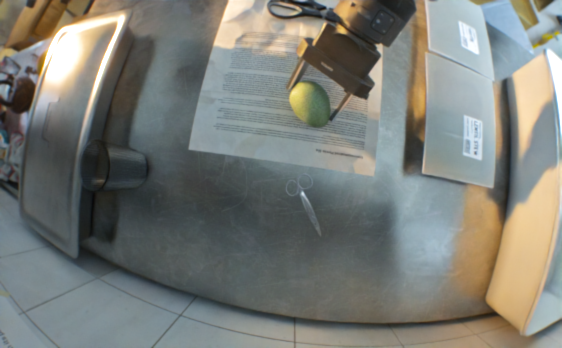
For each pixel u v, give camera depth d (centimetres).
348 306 37.5
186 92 38.9
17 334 8.4
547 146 26.5
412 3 20.0
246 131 38.6
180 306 35.1
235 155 38.5
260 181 38.3
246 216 38.1
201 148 38.5
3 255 18.3
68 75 32.6
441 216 38.1
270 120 38.7
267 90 38.8
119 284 34.2
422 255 37.8
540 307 28.8
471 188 38.3
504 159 38.5
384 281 37.7
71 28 33.0
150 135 38.6
